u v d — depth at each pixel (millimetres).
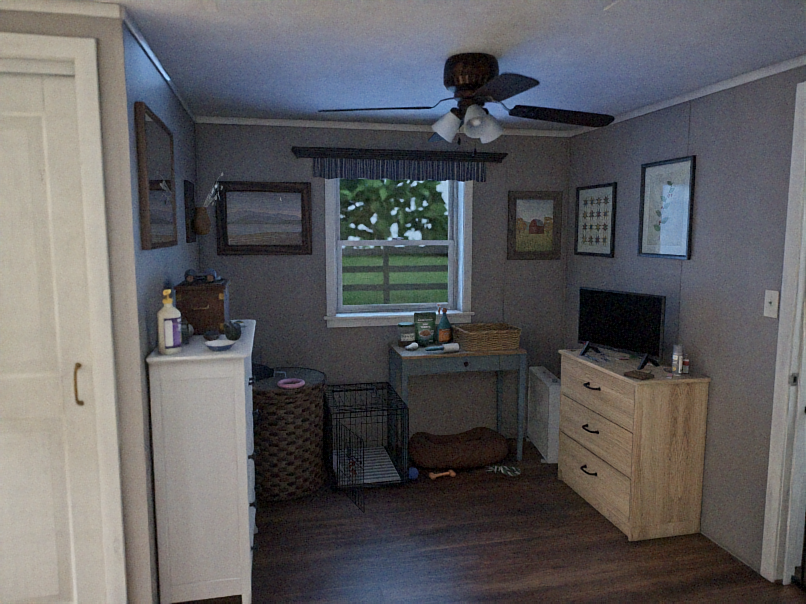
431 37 2132
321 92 2990
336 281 4027
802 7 1841
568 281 4231
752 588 2511
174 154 2812
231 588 2212
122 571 2001
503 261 4156
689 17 1928
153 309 2217
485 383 4230
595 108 3378
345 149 3706
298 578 2580
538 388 4016
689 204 2966
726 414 2786
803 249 2375
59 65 1810
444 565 2680
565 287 4269
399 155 3805
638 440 2833
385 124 3857
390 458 3898
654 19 1947
